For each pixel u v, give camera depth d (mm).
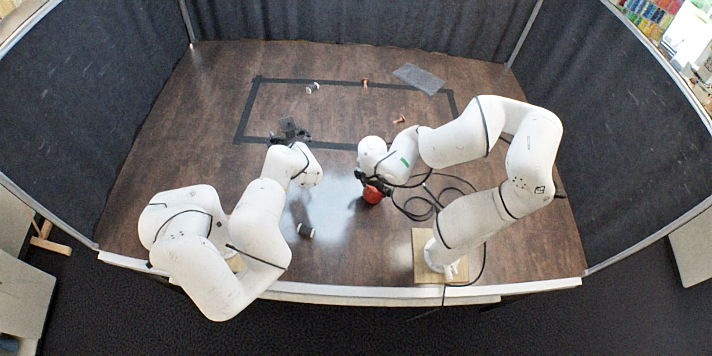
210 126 1237
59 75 724
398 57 1566
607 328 1475
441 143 572
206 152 1157
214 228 758
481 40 1518
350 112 1308
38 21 591
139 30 1125
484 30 1465
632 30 691
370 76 1458
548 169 425
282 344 1523
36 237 1695
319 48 1583
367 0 1400
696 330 1270
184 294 1604
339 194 1073
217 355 1456
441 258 857
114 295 1585
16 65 547
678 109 557
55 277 1494
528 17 1351
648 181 676
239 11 1486
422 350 1513
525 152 440
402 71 1489
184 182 1073
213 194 709
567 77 1110
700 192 468
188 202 677
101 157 977
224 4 1441
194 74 1437
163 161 1124
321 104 1330
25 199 594
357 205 1050
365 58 1545
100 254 884
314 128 1247
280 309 1642
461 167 1159
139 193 1034
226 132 1220
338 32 1565
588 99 993
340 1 1412
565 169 1124
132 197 1022
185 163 1123
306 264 921
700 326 1278
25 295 1206
